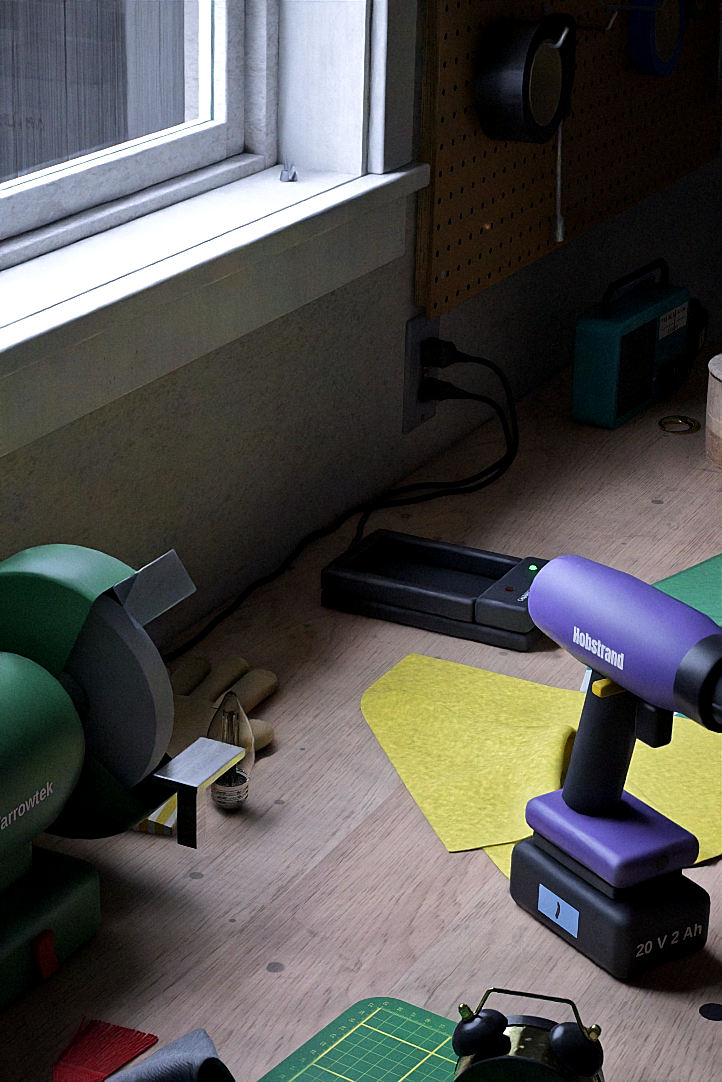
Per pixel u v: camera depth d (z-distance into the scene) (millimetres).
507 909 1457
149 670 1408
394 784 1612
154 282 1656
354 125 1980
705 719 1282
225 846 1524
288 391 1947
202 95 1976
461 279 2181
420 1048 1307
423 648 1828
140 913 1442
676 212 2808
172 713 1429
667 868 1381
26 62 3564
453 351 2162
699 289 2955
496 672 1789
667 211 2776
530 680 1777
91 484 1686
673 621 1307
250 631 1851
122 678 1413
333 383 2024
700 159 2780
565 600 1367
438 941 1419
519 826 1551
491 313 2327
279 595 1921
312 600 1913
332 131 1992
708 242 2952
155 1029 1322
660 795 1597
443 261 2134
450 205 2124
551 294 2472
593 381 2325
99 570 1407
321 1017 1338
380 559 1959
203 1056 1244
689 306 2447
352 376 2057
